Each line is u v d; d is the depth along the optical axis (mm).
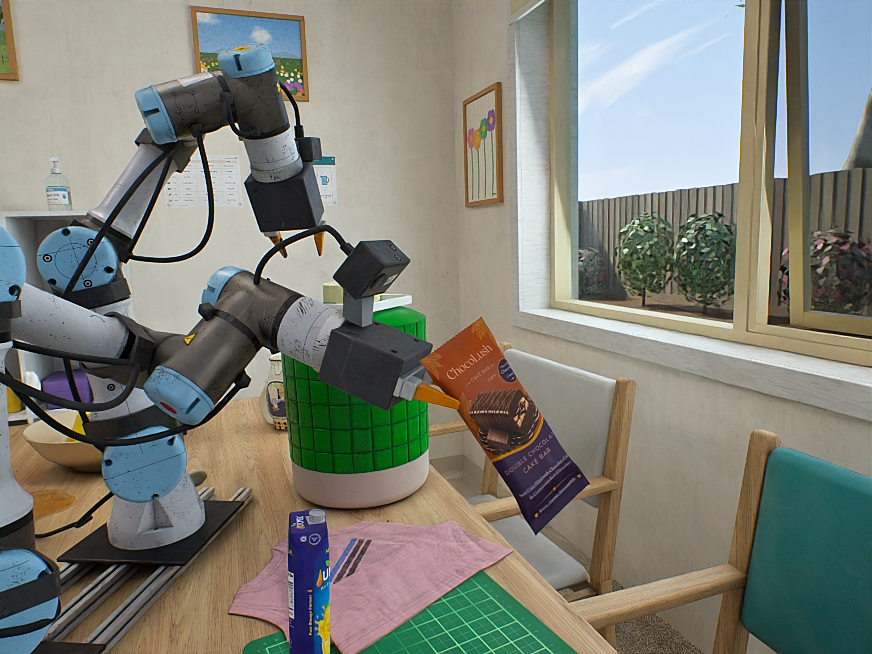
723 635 930
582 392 1349
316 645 567
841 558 748
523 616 668
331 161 2585
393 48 2619
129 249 733
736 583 895
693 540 1533
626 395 1243
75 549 803
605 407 1286
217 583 758
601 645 620
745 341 1476
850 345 1233
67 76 2205
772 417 1279
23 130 2178
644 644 1712
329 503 947
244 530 897
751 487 903
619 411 1254
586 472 1321
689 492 1532
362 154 2630
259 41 2412
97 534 843
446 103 2737
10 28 2108
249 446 1268
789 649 813
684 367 1488
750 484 905
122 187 749
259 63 685
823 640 763
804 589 792
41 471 1163
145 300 2395
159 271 2400
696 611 1543
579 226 11696
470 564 775
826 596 762
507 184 2324
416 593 715
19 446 1317
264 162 750
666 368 1574
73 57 2204
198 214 2425
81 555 786
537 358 1552
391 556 782
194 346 548
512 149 2226
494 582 736
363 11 2554
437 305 2847
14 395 2002
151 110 660
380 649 622
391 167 2684
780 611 825
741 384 1327
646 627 1736
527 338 2276
